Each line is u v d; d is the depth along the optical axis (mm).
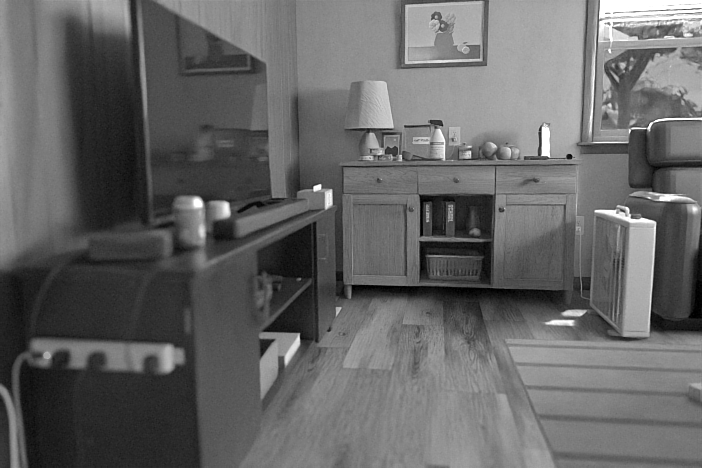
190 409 1080
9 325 1118
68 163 1292
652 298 2480
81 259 1143
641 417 1656
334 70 3352
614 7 3086
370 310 2882
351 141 3394
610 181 3189
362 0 3271
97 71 1398
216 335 1158
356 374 2020
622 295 2355
